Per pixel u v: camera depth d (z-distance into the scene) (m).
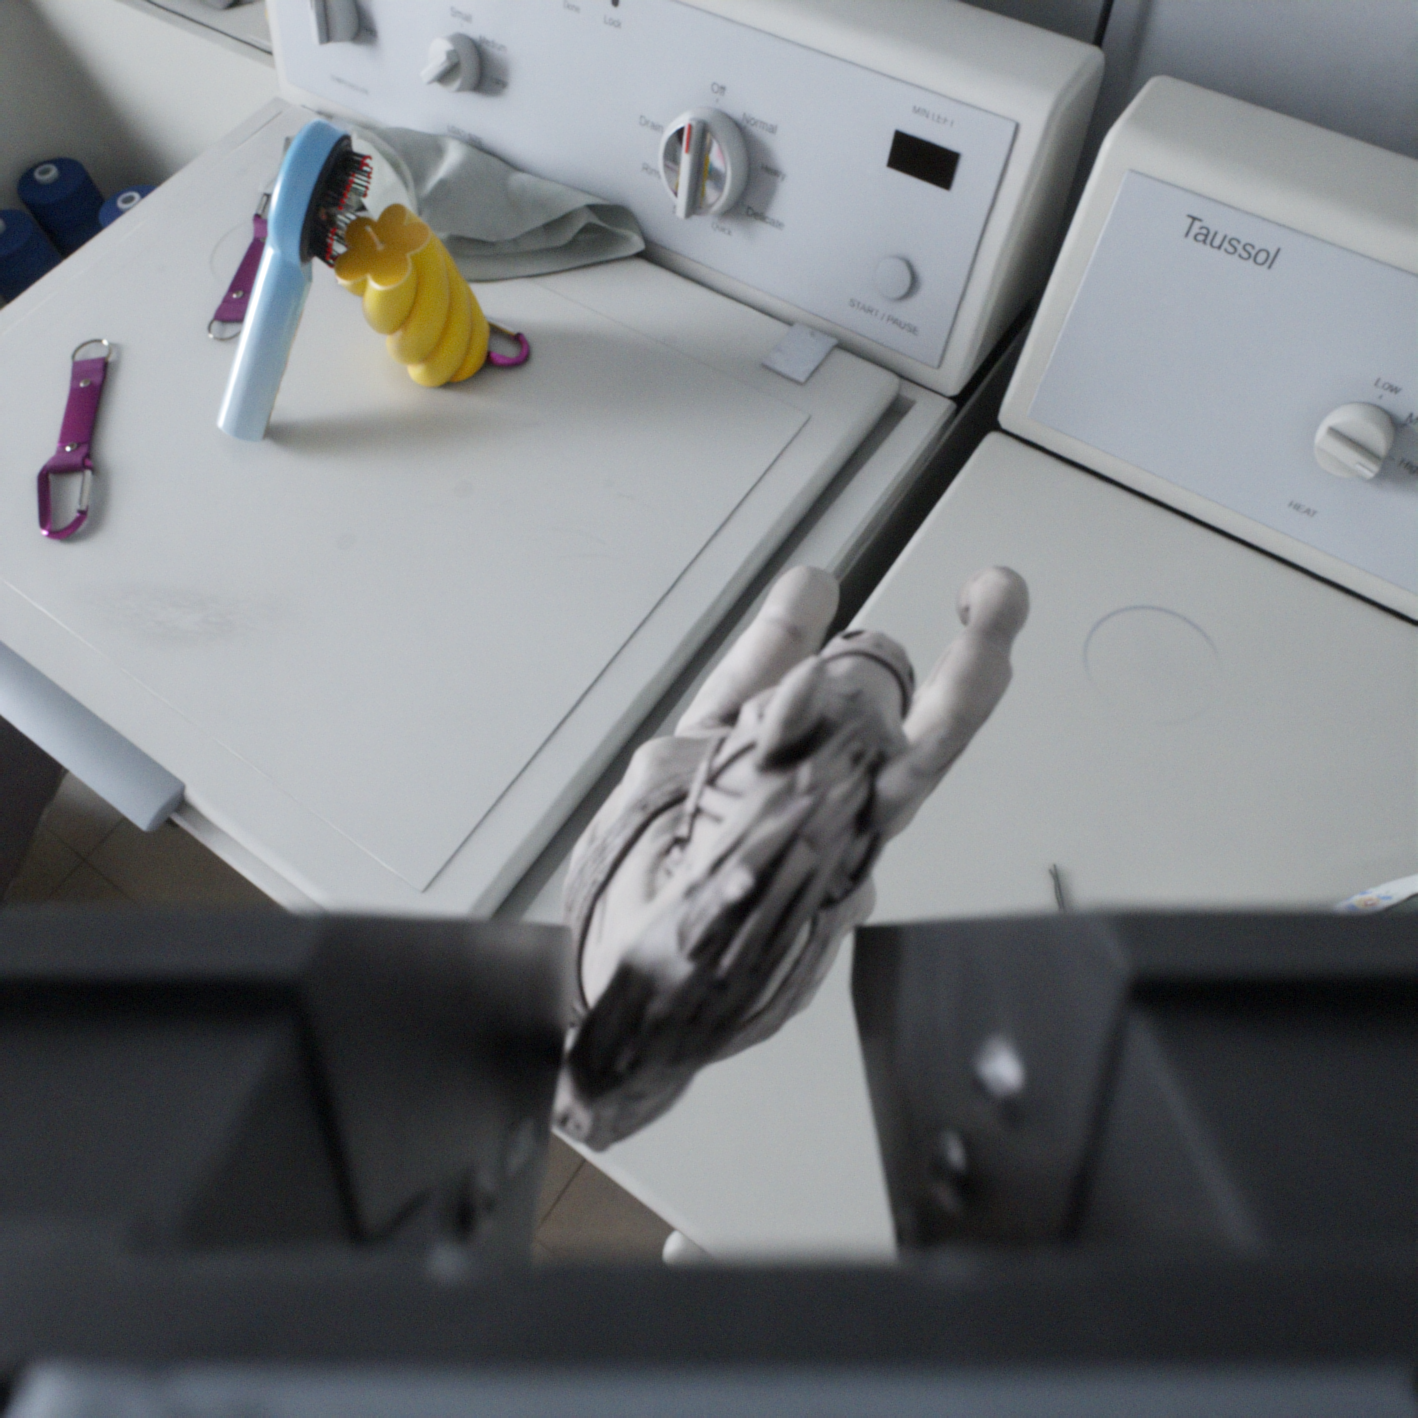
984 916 0.072
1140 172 0.562
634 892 0.146
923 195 0.637
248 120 0.888
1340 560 0.619
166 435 0.714
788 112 0.655
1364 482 0.585
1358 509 0.595
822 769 0.111
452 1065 0.075
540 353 0.728
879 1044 0.117
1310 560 0.629
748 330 0.729
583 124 0.744
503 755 0.592
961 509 0.666
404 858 0.567
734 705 0.216
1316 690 0.597
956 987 0.080
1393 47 0.622
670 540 0.651
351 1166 0.054
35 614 0.654
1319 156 0.540
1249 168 0.539
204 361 0.743
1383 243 0.519
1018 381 0.670
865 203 0.661
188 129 1.190
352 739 0.601
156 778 0.597
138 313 0.770
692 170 0.685
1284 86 0.673
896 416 0.722
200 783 0.595
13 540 0.680
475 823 0.574
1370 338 0.544
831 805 0.110
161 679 0.626
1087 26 0.716
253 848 0.578
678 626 0.625
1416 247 0.513
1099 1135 0.052
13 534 0.683
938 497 0.808
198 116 1.157
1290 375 0.575
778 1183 0.498
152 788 0.594
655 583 0.638
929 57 0.596
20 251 1.223
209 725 0.611
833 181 0.664
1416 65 0.622
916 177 0.633
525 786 0.584
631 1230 1.320
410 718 0.605
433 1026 0.070
